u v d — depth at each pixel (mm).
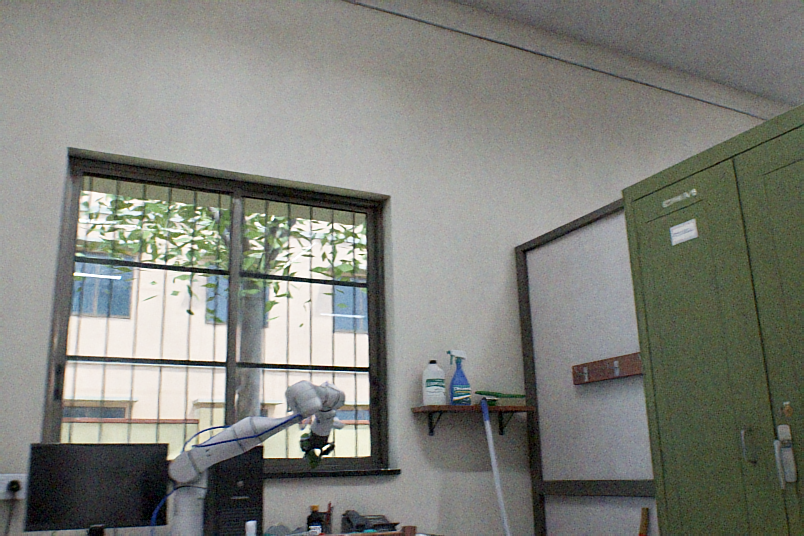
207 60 3444
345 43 3830
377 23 3959
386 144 3790
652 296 2435
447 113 4025
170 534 2245
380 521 3112
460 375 3534
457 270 3798
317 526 2768
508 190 4088
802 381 1928
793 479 1917
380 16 3980
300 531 2980
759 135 2118
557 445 3573
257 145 3454
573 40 4644
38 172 2971
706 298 2237
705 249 2258
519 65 4368
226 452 2272
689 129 4959
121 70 3239
